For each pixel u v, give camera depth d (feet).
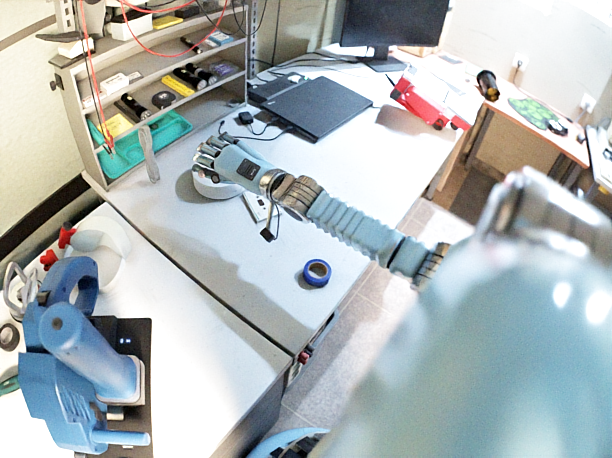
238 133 3.426
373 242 1.848
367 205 2.929
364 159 3.336
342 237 1.974
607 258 0.517
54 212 2.963
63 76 1.966
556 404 0.179
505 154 6.949
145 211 2.655
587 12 3.823
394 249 1.802
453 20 5.795
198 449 1.604
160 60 2.658
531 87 5.634
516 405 0.192
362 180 3.130
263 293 2.305
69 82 1.944
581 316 0.228
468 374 0.239
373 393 0.364
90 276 1.742
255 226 2.666
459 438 0.196
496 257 0.374
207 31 3.092
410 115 4.041
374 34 4.391
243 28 3.078
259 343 2.075
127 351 1.899
